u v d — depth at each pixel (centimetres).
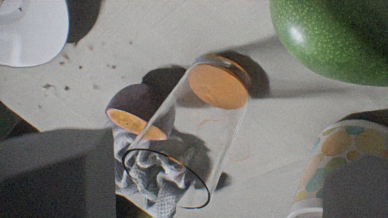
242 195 57.0
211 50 42.8
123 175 56.3
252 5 37.7
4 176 8.0
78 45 49.5
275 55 40.3
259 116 46.3
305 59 29.5
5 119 108.3
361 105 40.4
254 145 49.6
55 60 52.9
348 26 27.5
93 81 52.8
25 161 8.8
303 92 42.0
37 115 62.7
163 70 47.1
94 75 52.0
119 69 49.6
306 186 38.0
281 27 29.6
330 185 8.4
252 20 38.7
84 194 9.8
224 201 59.5
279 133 46.9
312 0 27.9
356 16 27.5
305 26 28.2
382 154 37.9
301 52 29.3
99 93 53.9
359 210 7.5
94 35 47.5
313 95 41.8
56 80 55.5
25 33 48.8
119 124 49.6
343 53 28.1
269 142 48.4
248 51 41.2
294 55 30.2
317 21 27.8
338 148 38.8
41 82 57.0
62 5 42.6
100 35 47.1
